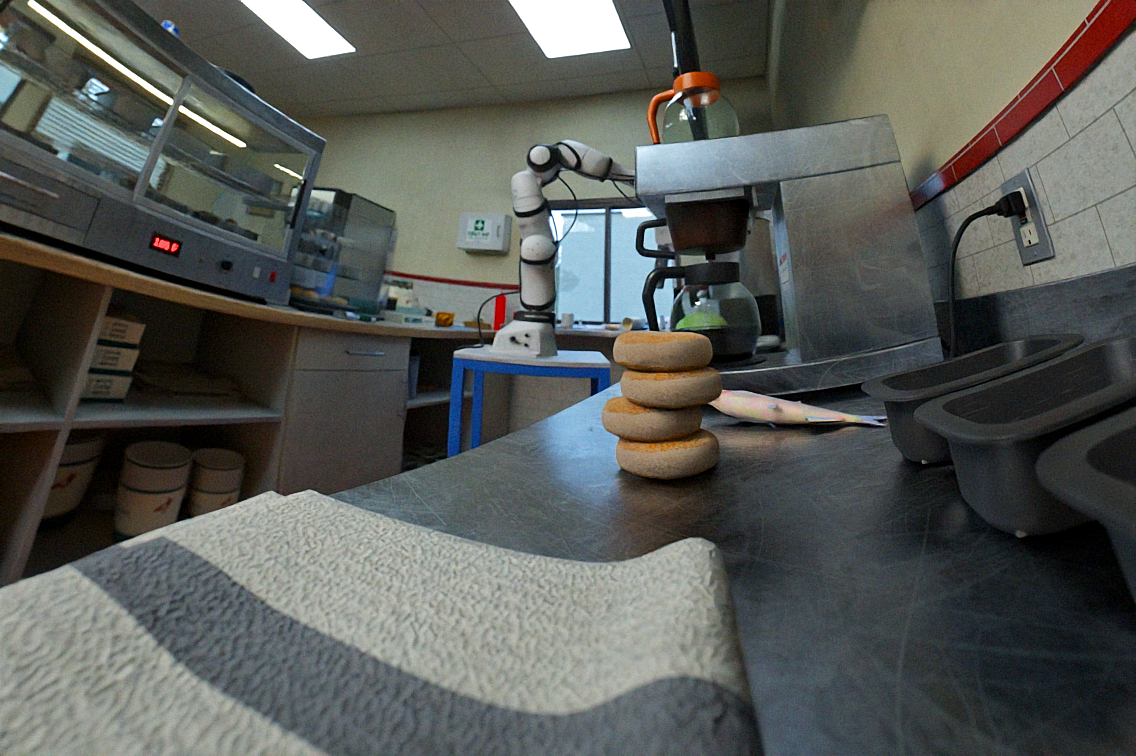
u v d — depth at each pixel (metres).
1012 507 0.085
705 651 0.053
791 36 1.949
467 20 2.642
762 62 3.067
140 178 0.688
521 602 0.077
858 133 0.659
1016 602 0.051
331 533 0.092
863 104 1.036
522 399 2.123
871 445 0.239
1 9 0.379
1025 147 0.400
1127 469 0.054
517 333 1.094
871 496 0.157
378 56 2.979
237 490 0.596
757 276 1.361
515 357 0.978
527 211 1.333
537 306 1.151
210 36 2.757
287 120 1.241
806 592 0.087
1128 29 0.238
